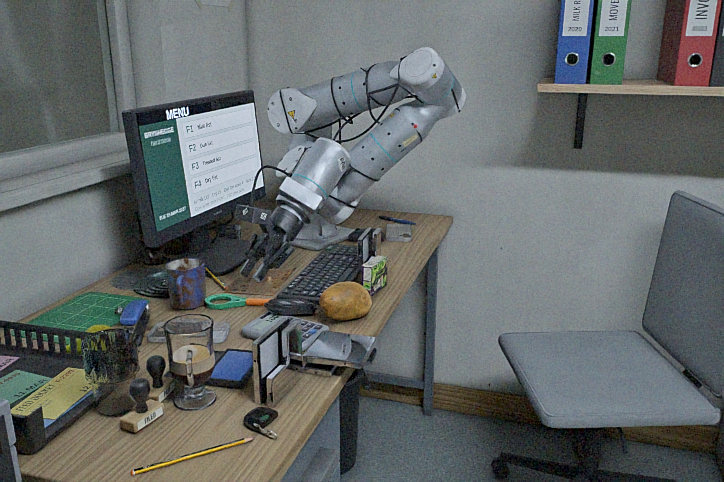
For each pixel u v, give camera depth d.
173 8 1.791
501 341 1.905
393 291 1.497
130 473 0.862
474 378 2.311
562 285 2.119
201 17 1.928
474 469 2.039
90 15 2.363
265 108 2.258
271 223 1.442
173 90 1.825
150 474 0.865
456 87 1.565
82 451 0.914
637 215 1.986
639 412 1.534
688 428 2.111
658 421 1.527
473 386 2.321
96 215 1.568
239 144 1.754
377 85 1.574
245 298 1.422
